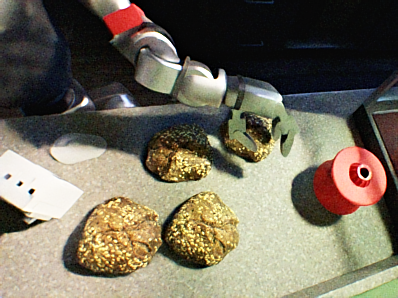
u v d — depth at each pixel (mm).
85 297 346
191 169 430
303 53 1866
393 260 448
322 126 565
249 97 347
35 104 507
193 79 323
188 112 492
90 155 413
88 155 412
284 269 432
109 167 417
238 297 398
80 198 389
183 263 395
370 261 478
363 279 382
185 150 422
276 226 456
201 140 443
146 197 416
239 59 1695
